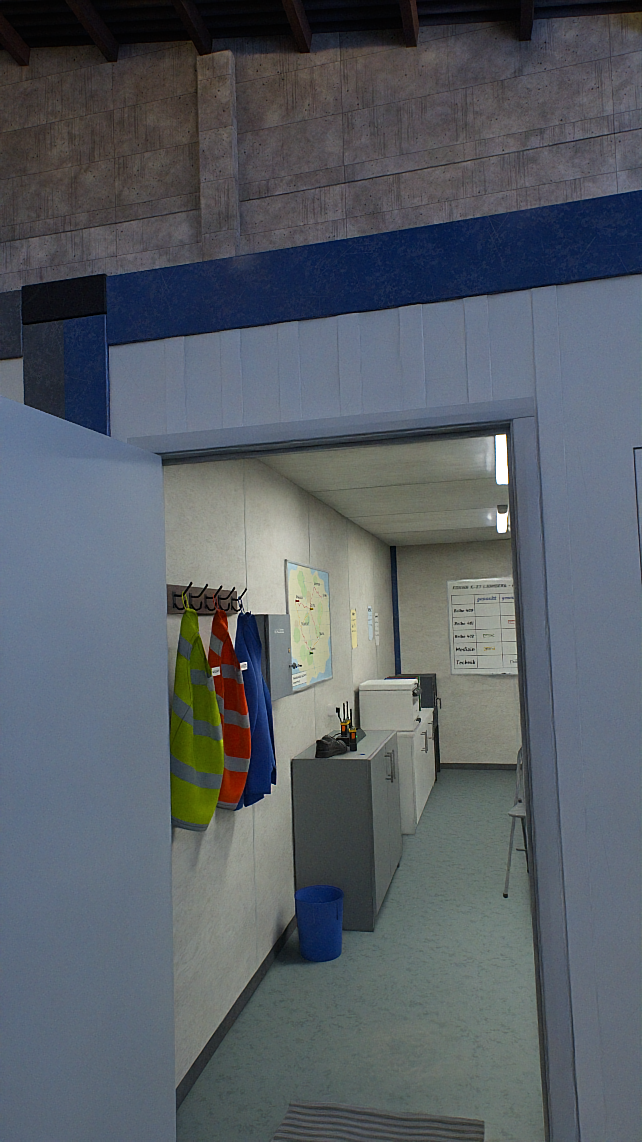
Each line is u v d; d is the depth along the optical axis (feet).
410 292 6.195
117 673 5.847
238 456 6.661
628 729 5.649
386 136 27.439
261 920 10.826
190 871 8.523
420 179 27.046
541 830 5.706
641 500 5.729
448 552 25.514
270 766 9.591
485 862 15.440
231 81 28.523
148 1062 5.978
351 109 27.818
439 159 26.921
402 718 18.061
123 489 6.061
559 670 5.770
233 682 9.083
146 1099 5.929
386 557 24.933
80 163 30.450
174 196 29.364
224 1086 8.275
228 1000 9.458
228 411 6.545
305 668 13.753
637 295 5.807
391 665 24.824
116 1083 5.581
